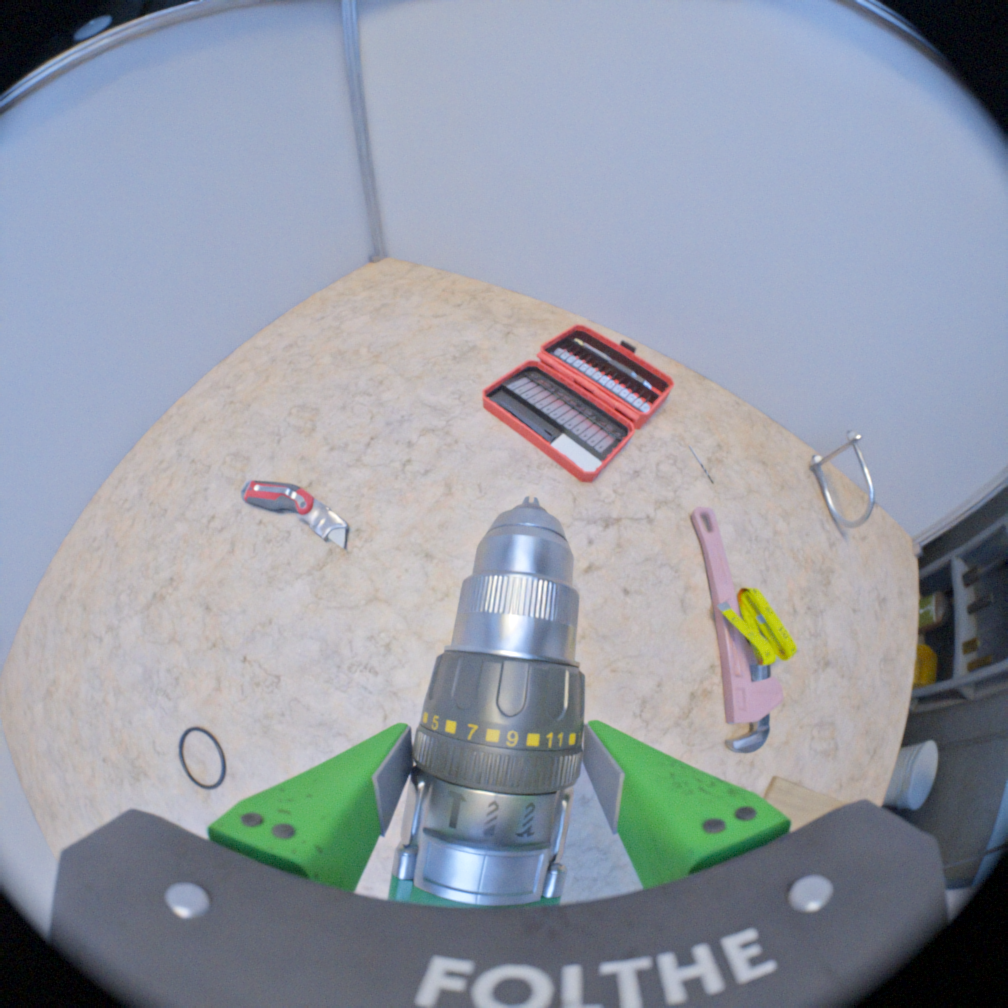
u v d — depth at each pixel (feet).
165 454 1.337
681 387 1.557
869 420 1.050
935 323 0.522
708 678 0.908
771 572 1.080
